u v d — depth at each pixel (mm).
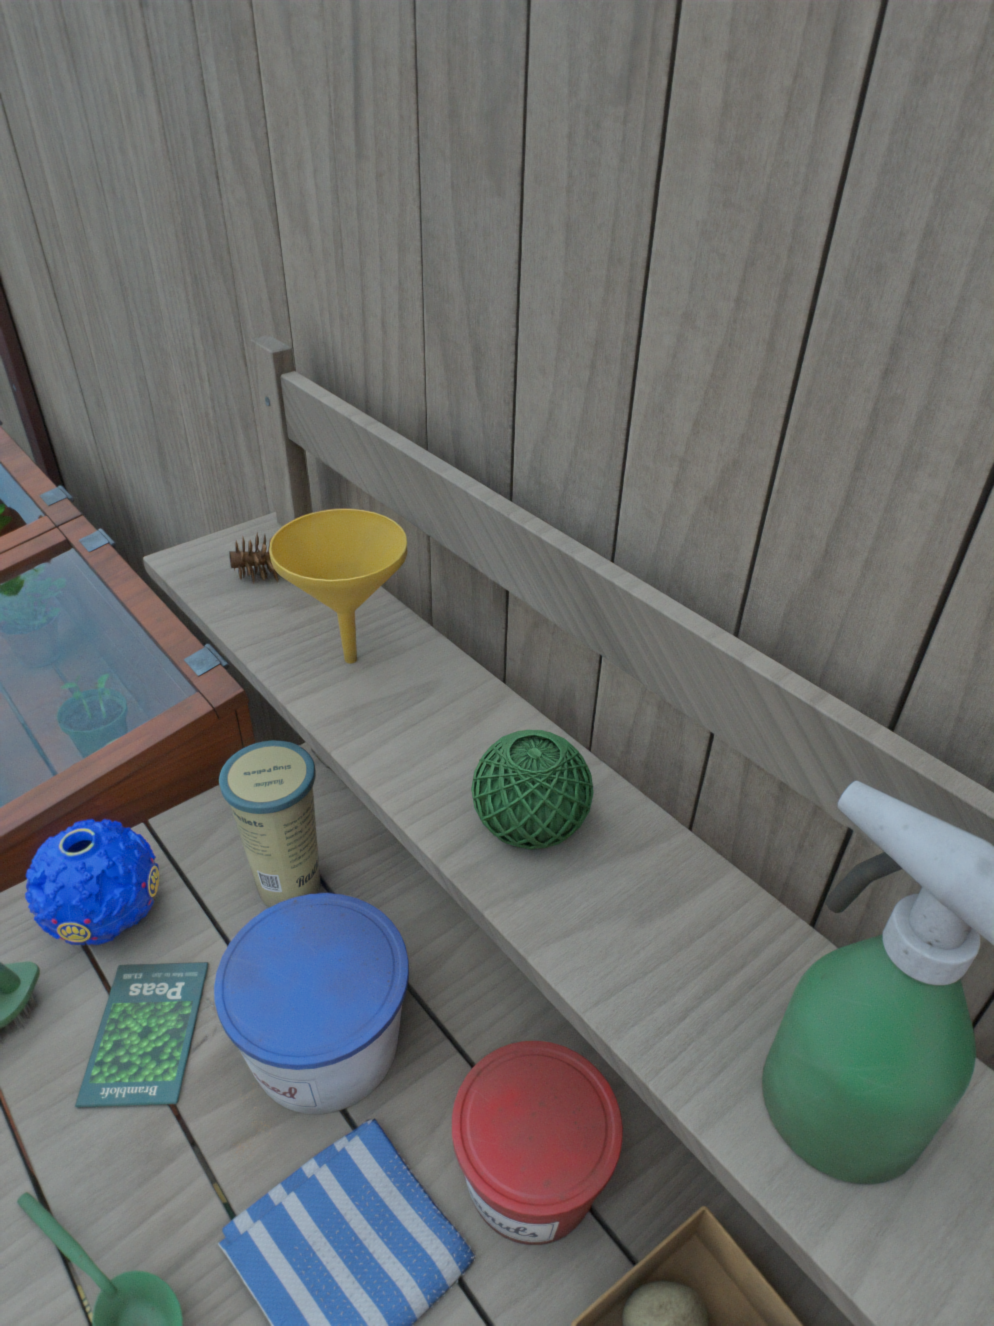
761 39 397
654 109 452
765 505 498
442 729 675
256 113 736
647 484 557
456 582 780
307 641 754
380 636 761
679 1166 742
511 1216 648
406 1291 652
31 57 1067
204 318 974
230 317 923
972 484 402
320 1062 688
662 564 574
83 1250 666
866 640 477
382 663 734
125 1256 683
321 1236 686
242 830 848
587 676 686
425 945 897
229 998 727
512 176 544
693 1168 741
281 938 770
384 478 708
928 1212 426
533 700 758
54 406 1637
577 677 696
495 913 550
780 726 482
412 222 636
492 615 756
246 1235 684
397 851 987
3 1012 795
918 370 400
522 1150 660
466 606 783
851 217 397
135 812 1039
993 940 337
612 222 499
